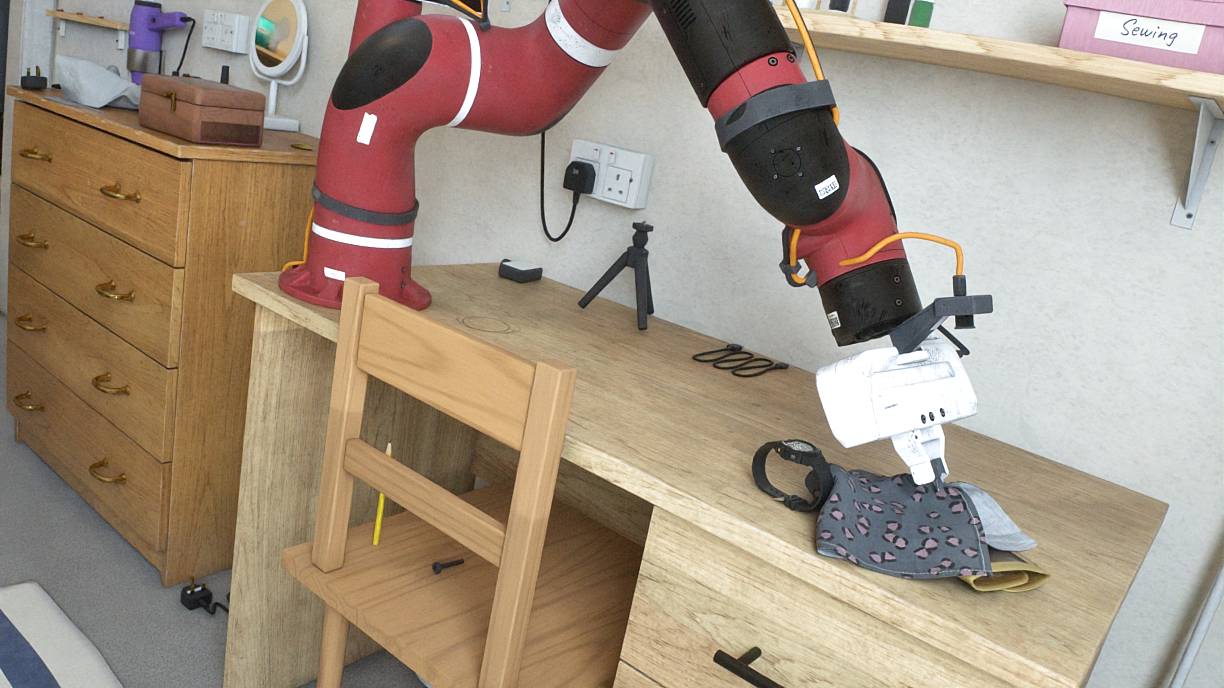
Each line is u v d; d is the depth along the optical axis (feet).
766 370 4.223
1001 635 2.264
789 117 2.405
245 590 4.748
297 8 6.446
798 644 2.616
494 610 3.132
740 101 2.459
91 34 8.450
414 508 3.373
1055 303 3.724
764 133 2.427
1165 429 3.501
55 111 6.037
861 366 2.515
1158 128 3.407
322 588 3.708
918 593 2.407
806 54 4.293
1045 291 3.744
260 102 5.409
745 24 2.454
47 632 5.231
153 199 5.360
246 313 5.734
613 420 3.246
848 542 2.530
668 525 2.861
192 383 5.604
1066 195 3.653
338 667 4.085
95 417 6.174
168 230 5.283
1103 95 3.520
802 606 2.596
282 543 4.837
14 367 7.063
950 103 3.906
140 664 5.184
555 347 3.998
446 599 3.730
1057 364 3.743
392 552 4.002
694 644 2.846
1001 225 3.828
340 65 6.463
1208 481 3.416
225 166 5.317
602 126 5.080
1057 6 3.587
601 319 4.633
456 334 3.142
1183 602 3.507
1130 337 3.554
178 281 5.330
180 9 7.751
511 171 5.544
